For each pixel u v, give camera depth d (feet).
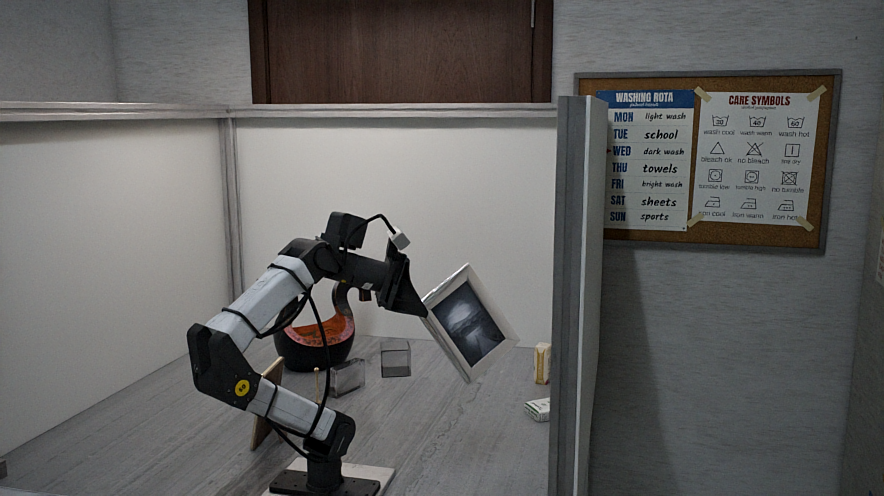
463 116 6.860
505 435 5.293
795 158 6.548
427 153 7.142
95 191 5.776
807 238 6.643
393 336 7.579
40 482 4.641
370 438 5.251
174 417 5.619
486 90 7.202
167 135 6.655
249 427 5.438
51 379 5.407
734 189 6.728
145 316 6.454
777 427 7.044
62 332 5.495
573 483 3.673
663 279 7.075
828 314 6.743
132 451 5.060
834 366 6.810
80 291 5.661
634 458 7.471
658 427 7.349
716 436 7.213
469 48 7.172
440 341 4.523
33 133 5.146
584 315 3.607
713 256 6.916
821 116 6.437
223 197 7.617
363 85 7.522
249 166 7.626
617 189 7.001
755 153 6.627
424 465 4.849
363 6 7.374
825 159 6.489
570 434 3.627
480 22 7.100
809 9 6.342
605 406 7.453
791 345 6.876
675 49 6.680
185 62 7.997
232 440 5.225
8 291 4.992
